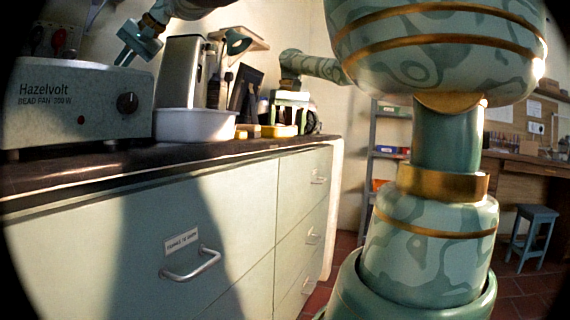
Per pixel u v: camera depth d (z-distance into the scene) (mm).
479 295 246
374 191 1887
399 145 2061
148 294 273
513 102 240
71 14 386
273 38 1509
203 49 608
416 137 298
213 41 986
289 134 696
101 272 208
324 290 1347
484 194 257
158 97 592
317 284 1411
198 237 376
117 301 223
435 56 189
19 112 130
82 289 179
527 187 1660
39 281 129
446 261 233
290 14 1710
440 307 233
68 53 216
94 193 222
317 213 1120
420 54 196
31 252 127
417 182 277
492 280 263
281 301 786
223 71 1028
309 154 911
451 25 165
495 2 137
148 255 279
